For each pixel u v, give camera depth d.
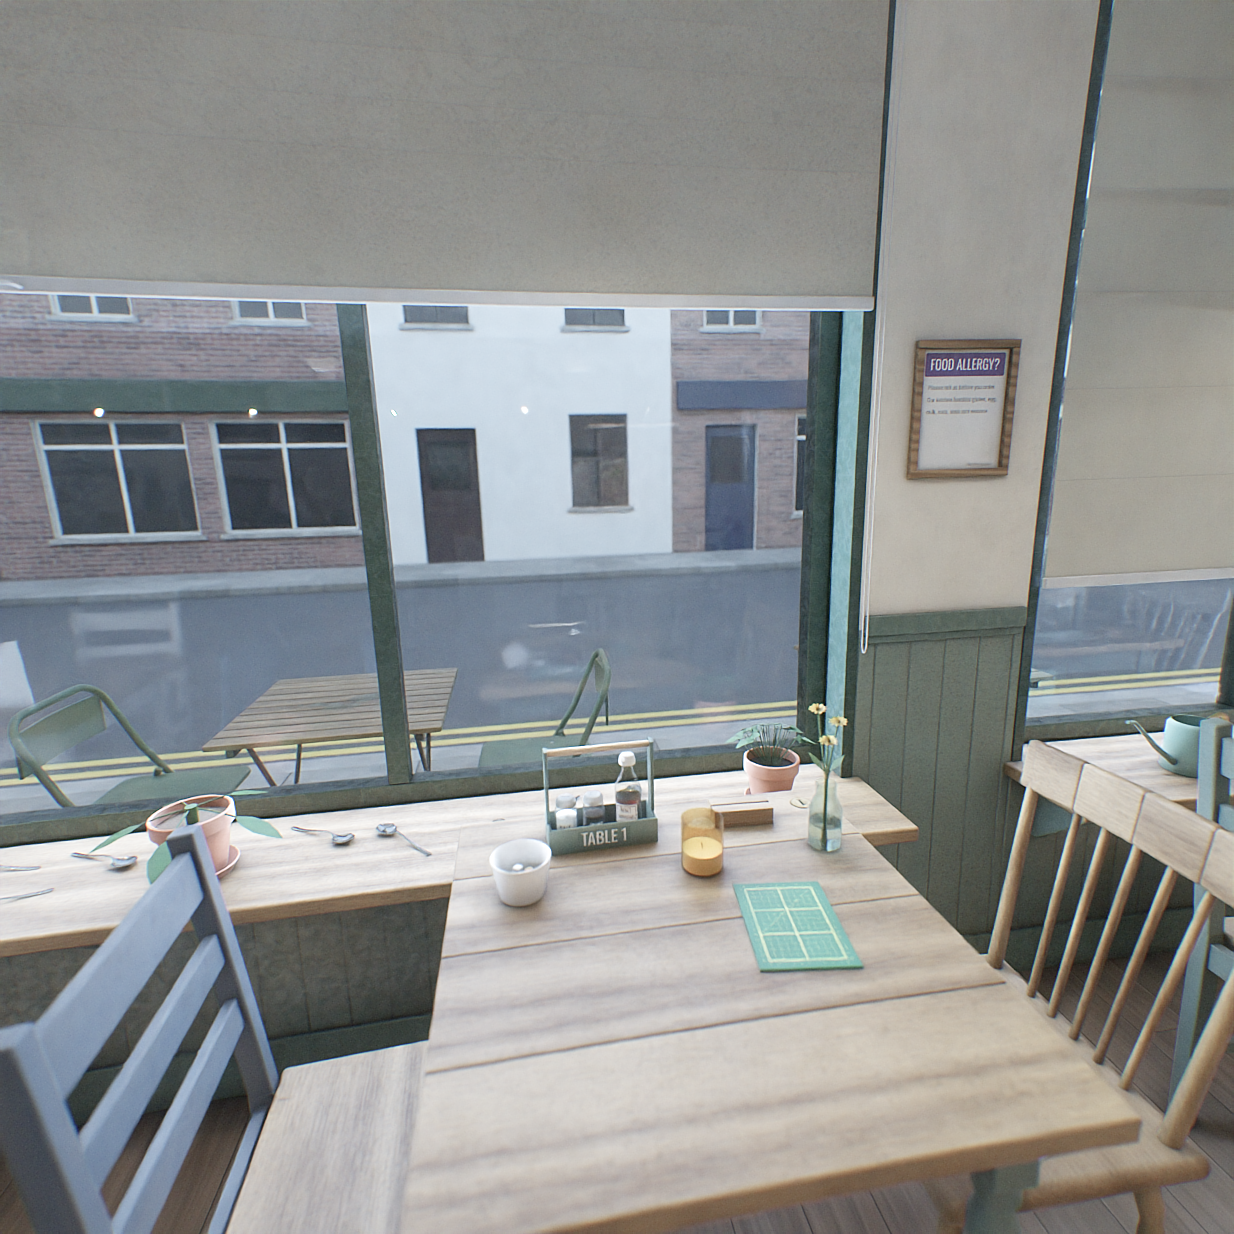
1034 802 1.215
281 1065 1.546
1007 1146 0.638
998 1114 0.663
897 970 0.848
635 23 1.243
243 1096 1.544
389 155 1.216
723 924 0.939
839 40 1.305
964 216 1.427
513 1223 0.578
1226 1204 1.290
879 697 1.627
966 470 1.529
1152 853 1.007
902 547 1.557
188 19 1.136
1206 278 1.530
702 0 1.255
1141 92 1.423
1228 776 1.242
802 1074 0.708
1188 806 1.525
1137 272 1.500
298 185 1.202
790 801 1.279
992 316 1.481
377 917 1.525
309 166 1.199
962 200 1.419
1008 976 1.230
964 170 1.408
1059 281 1.490
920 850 1.736
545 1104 0.681
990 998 0.803
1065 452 1.557
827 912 0.955
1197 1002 1.367
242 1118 1.492
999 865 1.786
